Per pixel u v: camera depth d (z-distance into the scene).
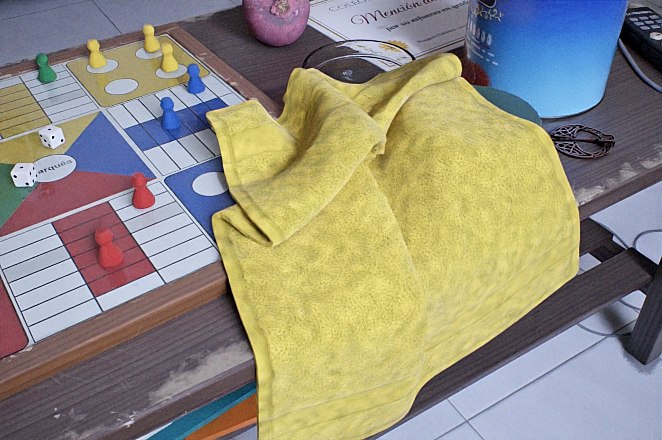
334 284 0.439
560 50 0.561
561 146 0.571
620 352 0.928
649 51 0.677
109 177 0.532
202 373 0.399
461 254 0.462
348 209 0.472
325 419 0.463
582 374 0.902
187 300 0.429
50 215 0.497
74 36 1.749
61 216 0.496
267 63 0.700
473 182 0.471
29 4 1.919
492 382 0.895
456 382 0.728
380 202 0.469
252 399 0.707
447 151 0.474
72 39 1.735
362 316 0.430
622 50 0.697
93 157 0.554
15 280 0.445
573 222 0.509
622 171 0.542
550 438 0.830
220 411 0.690
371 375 0.454
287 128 0.566
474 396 0.879
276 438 0.452
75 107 0.616
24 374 0.385
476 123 0.494
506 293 0.511
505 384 0.892
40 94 0.636
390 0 0.814
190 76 0.619
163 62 0.657
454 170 0.471
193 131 0.581
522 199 0.480
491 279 0.488
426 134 0.486
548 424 0.845
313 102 0.545
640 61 0.685
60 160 0.551
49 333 0.410
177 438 0.667
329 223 0.469
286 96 0.580
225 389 0.404
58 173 0.537
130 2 1.913
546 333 0.777
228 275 0.436
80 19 1.831
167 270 0.450
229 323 0.428
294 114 0.570
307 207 0.456
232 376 0.401
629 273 0.848
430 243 0.458
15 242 0.475
